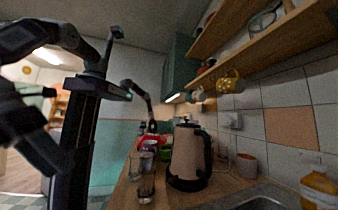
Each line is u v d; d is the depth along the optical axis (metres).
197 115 0.968
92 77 0.522
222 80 0.417
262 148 0.401
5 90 0.139
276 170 0.343
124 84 0.876
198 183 0.314
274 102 0.379
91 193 1.118
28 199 0.883
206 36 0.649
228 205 0.241
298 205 0.225
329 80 0.246
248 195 0.275
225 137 0.603
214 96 0.750
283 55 0.335
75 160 0.588
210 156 0.281
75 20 1.160
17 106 0.150
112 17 1.134
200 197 0.271
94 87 0.511
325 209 0.173
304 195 0.213
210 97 0.797
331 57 0.244
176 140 0.364
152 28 1.285
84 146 0.657
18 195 0.886
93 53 0.469
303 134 0.289
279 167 0.336
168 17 1.124
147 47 1.669
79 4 0.970
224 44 0.708
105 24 1.231
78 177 0.604
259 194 0.277
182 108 1.391
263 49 0.316
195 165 0.321
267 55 0.344
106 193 1.171
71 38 0.307
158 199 0.258
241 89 0.370
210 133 0.747
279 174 0.332
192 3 0.961
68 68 3.835
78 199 0.593
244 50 0.329
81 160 0.631
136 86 1.010
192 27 1.243
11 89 0.153
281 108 0.355
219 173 0.400
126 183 0.312
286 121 0.336
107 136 1.305
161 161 0.490
